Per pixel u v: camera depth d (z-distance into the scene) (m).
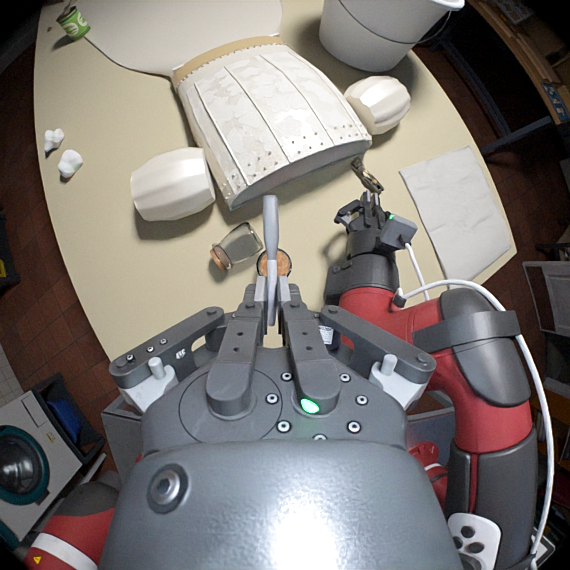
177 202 0.346
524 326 1.570
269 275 0.148
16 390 1.111
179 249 0.427
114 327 0.426
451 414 0.643
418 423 0.629
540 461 1.758
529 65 0.486
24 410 0.794
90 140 0.379
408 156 0.454
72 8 0.205
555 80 0.496
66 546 0.120
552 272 1.204
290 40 0.400
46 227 1.123
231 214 0.431
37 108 0.336
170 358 0.087
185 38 0.359
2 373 1.037
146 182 0.323
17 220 1.075
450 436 0.655
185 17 0.356
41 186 1.084
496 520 0.077
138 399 0.070
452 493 0.117
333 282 0.321
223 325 0.110
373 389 0.071
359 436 0.055
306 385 0.062
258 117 0.318
